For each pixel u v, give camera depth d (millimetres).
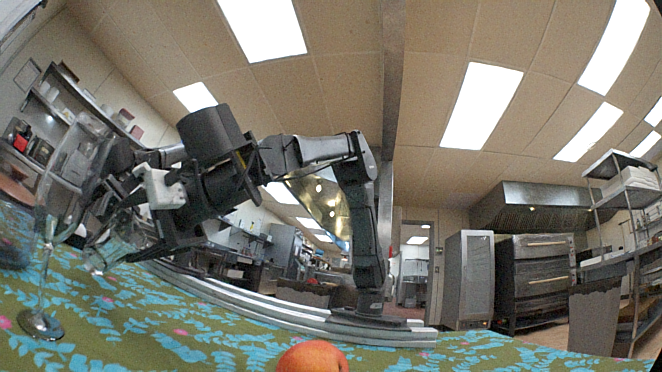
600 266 616
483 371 176
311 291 1659
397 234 2443
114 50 1322
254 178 271
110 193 239
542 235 2071
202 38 1362
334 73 1625
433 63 1330
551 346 967
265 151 280
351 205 487
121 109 1697
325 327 393
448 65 1304
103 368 67
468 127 1828
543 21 643
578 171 1719
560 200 2044
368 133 2280
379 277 461
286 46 1438
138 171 314
